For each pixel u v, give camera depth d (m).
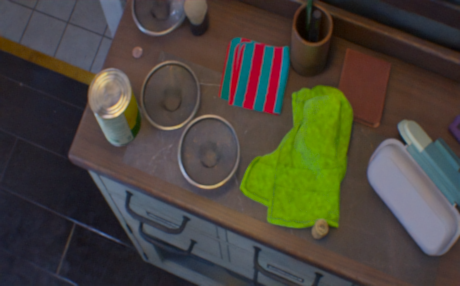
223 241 1.173
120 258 1.844
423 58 1.062
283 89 1.072
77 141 1.068
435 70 1.076
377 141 1.046
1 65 2.077
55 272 1.837
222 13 1.141
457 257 0.977
